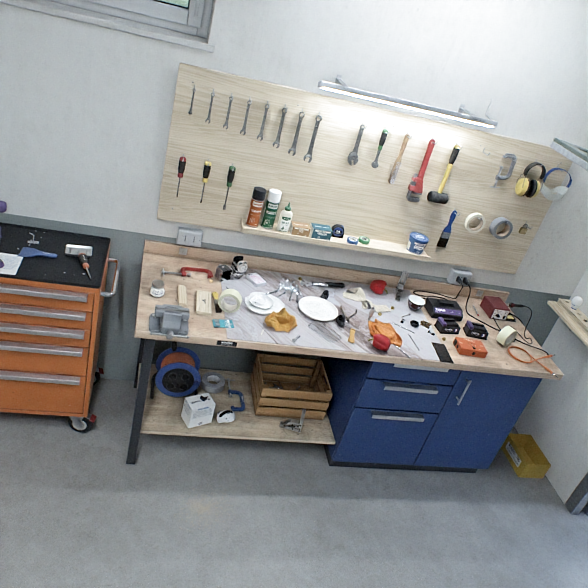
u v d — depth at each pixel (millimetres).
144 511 2805
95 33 2493
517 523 3343
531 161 3128
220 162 2854
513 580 3004
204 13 2623
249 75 2688
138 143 2774
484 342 3166
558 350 3786
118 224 2979
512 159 3059
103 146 2755
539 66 2887
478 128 3013
